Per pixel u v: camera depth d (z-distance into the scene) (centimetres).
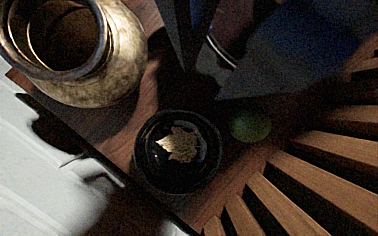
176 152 28.8
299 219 19.4
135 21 20.1
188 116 27.1
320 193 19.8
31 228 16.5
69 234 18.7
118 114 28.3
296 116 31.6
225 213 32.0
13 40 15.6
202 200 31.3
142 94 28.4
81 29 24.5
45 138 26.5
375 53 31.9
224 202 31.8
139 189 35.1
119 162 29.1
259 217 27.1
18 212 17.5
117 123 28.4
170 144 28.6
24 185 19.1
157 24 27.6
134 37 19.7
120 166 29.2
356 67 31.8
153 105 28.8
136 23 20.1
